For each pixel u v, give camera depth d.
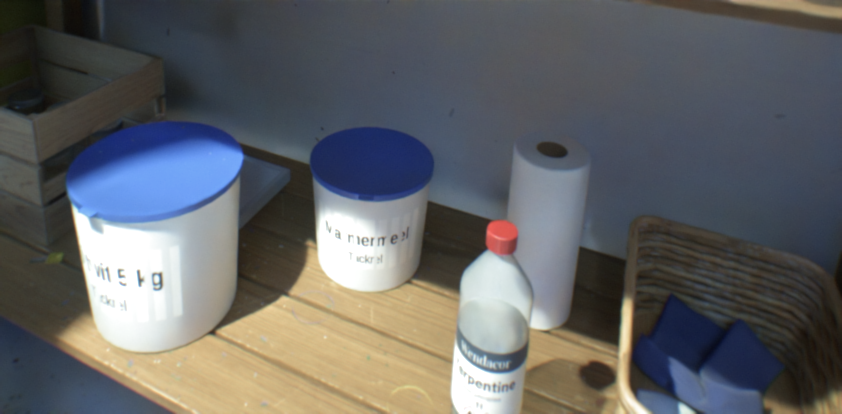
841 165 0.925
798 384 0.808
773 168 0.967
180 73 1.473
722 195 1.009
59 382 1.032
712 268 0.877
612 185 1.085
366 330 0.886
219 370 0.812
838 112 0.912
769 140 0.961
